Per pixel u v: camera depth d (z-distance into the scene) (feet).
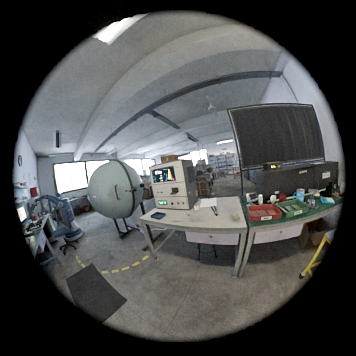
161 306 1.405
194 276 2.609
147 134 14.571
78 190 12.011
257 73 2.925
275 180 2.394
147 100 6.747
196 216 3.072
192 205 3.935
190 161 4.318
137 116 7.587
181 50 2.052
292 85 1.856
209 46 1.769
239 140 3.564
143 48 2.105
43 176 6.241
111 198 3.510
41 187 5.785
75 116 4.762
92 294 1.135
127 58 2.430
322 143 1.364
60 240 3.595
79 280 1.456
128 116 8.348
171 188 3.810
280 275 1.181
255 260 2.411
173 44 1.959
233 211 2.804
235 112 3.397
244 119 3.286
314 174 1.477
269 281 1.247
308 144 1.925
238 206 3.031
